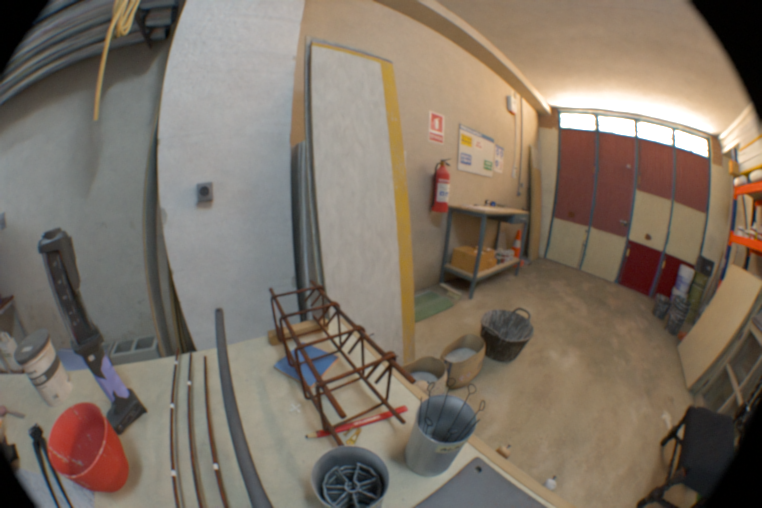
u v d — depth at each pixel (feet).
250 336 3.554
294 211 3.903
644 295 6.693
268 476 0.710
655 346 3.453
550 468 1.905
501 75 7.084
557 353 4.397
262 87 2.498
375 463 0.634
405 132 5.742
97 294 2.665
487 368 4.278
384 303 3.811
